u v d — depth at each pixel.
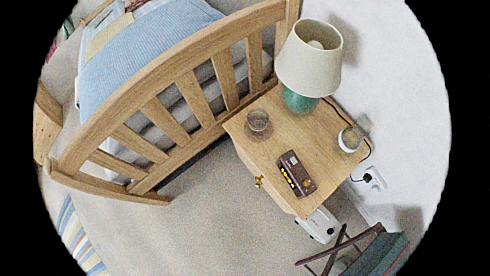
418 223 0.476
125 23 0.971
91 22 1.208
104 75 0.502
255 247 1.082
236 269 1.031
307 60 0.419
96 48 0.926
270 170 0.660
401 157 0.533
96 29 1.074
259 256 1.056
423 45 0.215
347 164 0.639
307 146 0.678
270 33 0.821
